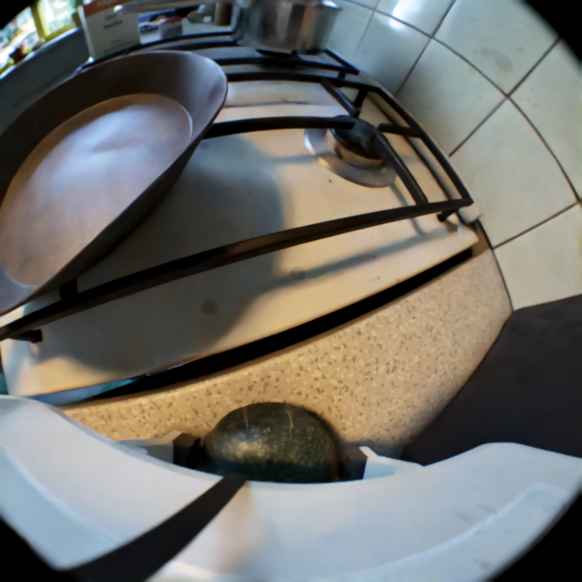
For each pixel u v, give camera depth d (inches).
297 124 6.14
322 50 8.76
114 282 3.61
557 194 3.75
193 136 4.55
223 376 4.80
